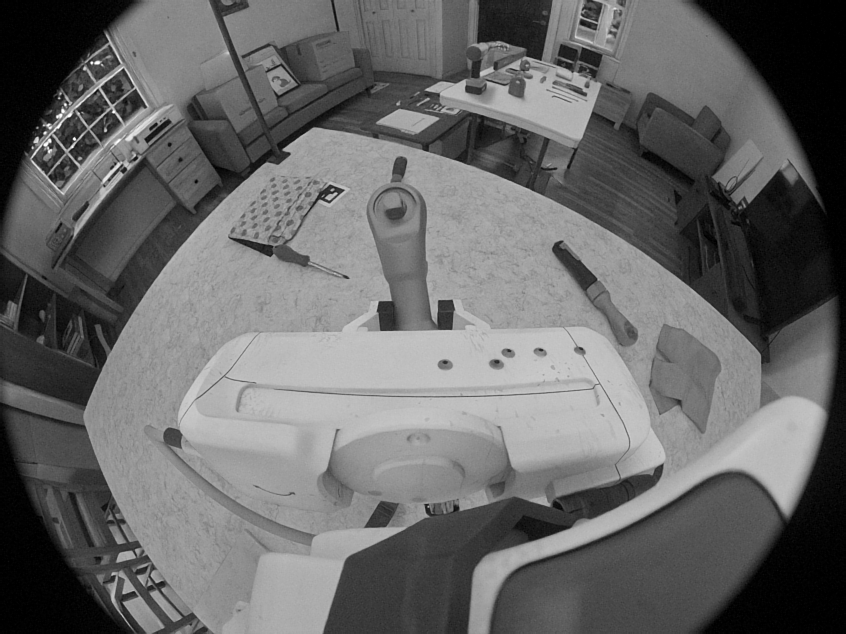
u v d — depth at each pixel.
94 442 0.369
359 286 0.501
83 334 0.968
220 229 0.604
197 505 0.339
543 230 0.536
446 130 1.268
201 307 0.508
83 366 0.792
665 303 0.453
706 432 0.331
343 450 0.075
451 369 0.105
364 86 2.172
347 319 0.475
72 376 0.722
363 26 2.208
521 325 0.454
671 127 1.373
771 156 0.578
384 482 0.082
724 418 0.332
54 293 0.791
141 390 0.432
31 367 0.447
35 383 0.472
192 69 1.229
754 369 0.357
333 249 0.540
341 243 0.545
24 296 0.546
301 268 0.526
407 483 0.083
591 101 0.919
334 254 0.535
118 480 0.338
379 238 0.160
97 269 1.397
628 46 1.366
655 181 1.734
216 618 0.227
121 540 0.746
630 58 1.473
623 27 1.218
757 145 0.711
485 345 0.116
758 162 0.732
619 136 2.043
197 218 1.772
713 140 1.204
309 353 0.113
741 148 0.910
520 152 1.767
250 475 0.074
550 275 0.491
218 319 0.492
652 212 1.561
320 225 0.571
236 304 0.503
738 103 0.826
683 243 1.280
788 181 0.376
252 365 0.106
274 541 0.323
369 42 2.425
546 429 0.078
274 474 0.071
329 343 0.119
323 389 0.098
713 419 0.338
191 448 0.082
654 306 0.452
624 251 0.510
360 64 1.949
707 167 1.365
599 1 1.114
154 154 1.172
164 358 0.462
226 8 0.990
